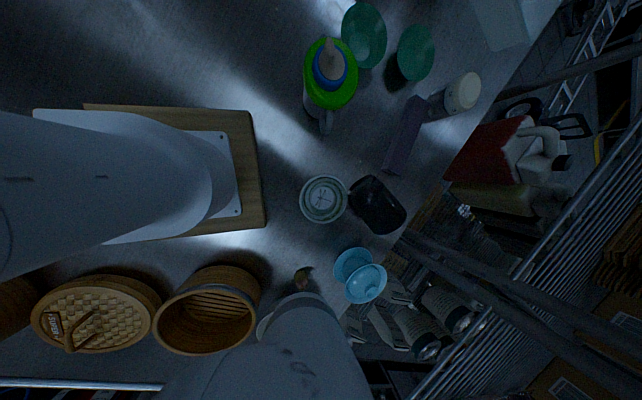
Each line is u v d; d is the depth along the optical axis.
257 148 0.224
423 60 0.243
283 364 0.064
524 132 0.326
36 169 0.052
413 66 0.247
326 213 0.274
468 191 0.549
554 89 1.137
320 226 0.290
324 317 0.105
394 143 0.269
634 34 1.265
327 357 0.066
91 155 0.070
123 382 0.294
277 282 0.299
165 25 0.163
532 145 0.355
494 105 1.318
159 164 0.108
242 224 0.232
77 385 0.265
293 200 0.261
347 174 0.275
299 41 0.200
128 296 0.205
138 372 0.273
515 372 0.365
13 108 0.149
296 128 0.230
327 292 0.343
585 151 1.997
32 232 0.051
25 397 0.824
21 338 0.207
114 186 0.076
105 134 0.089
